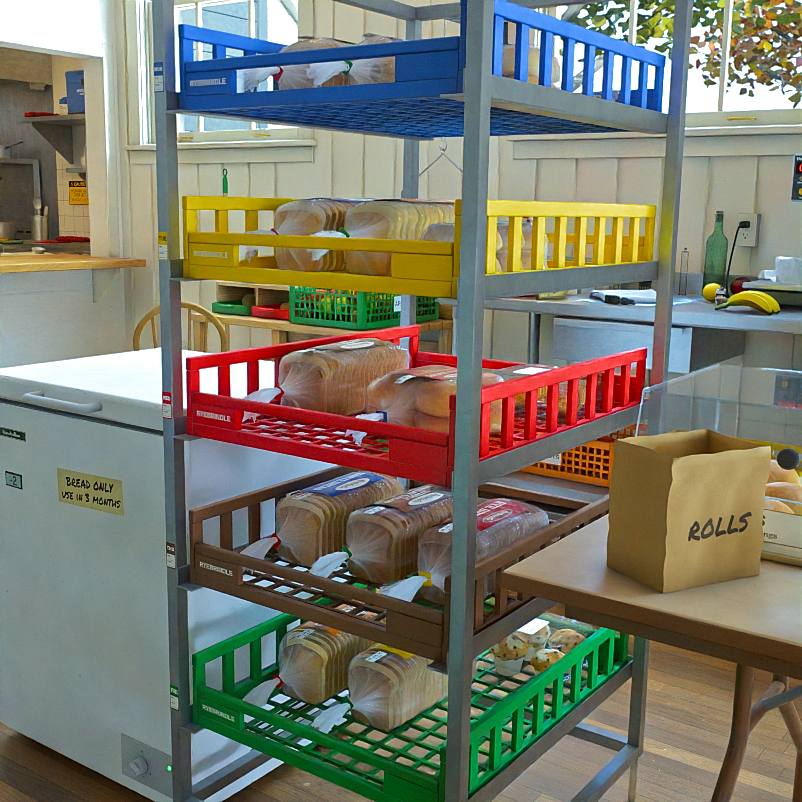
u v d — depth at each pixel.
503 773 1.615
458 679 1.425
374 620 1.595
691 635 1.185
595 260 1.695
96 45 5.377
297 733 1.655
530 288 1.491
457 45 1.308
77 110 6.733
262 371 2.246
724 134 3.662
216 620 1.961
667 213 1.848
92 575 2.048
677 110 1.811
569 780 2.197
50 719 2.208
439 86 1.330
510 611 1.588
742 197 3.699
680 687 2.637
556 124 1.784
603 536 1.471
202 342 4.549
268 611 2.082
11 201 7.755
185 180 5.333
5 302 5.145
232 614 1.996
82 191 7.359
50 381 2.074
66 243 7.060
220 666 1.986
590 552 1.401
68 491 2.054
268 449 1.603
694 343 3.207
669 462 1.228
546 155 4.106
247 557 1.671
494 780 1.593
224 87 1.550
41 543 2.135
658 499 1.254
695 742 2.364
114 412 1.935
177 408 1.699
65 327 5.453
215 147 5.116
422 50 1.338
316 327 4.124
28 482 2.131
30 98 7.549
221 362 1.735
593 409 1.751
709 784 2.191
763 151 3.618
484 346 4.420
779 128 3.549
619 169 3.968
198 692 1.786
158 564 1.923
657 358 1.898
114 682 2.056
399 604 1.493
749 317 3.035
